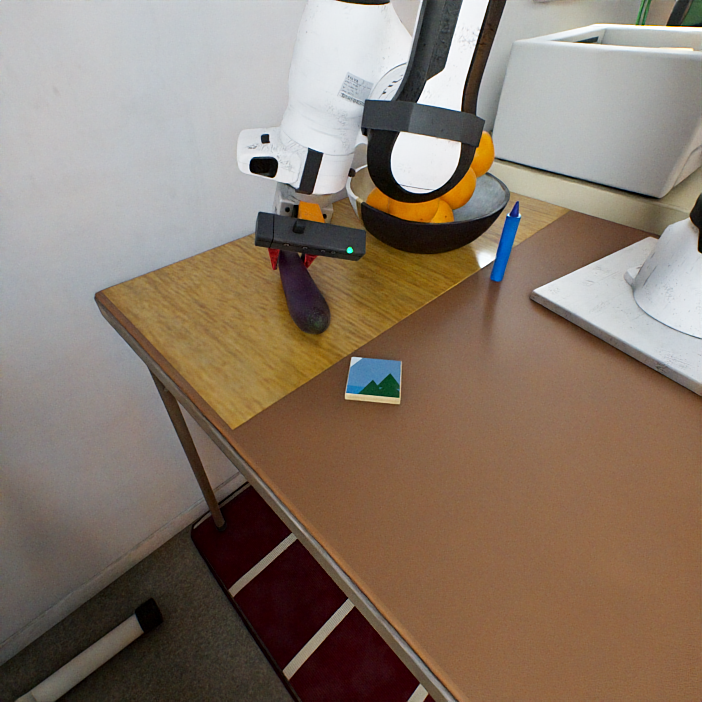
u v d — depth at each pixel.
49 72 0.494
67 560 0.867
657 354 0.477
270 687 0.836
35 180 0.531
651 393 0.452
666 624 0.296
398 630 0.293
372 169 0.403
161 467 0.922
